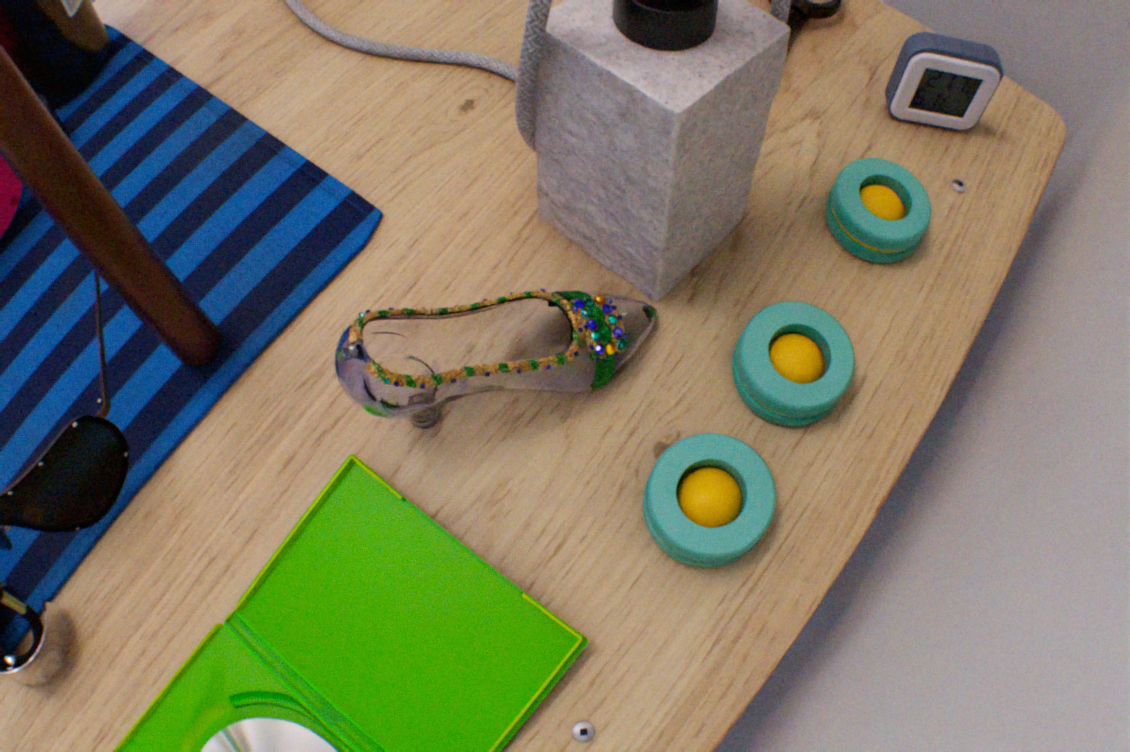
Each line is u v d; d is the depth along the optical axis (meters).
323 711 0.284
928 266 0.365
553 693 0.290
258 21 0.442
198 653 0.292
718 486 0.302
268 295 0.356
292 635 0.296
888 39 0.431
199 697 0.285
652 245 0.320
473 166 0.389
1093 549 0.143
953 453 0.345
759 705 0.371
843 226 0.359
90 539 0.308
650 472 0.307
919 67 0.362
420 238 0.372
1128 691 0.096
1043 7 0.451
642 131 0.266
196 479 0.324
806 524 0.316
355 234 0.369
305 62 0.424
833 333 0.327
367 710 0.285
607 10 0.265
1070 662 0.122
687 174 0.284
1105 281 0.248
